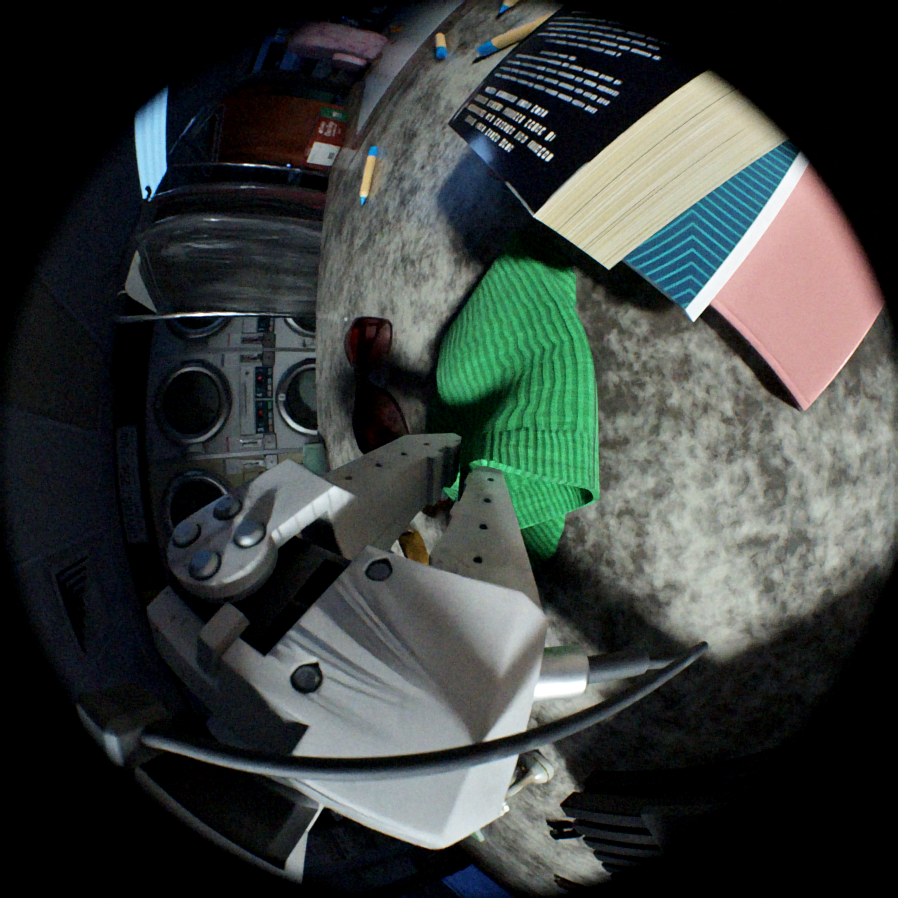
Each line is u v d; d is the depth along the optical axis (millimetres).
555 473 85
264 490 55
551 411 97
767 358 64
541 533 162
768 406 71
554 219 72
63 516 664
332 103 773
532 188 69
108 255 858
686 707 86
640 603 118
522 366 118
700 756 68
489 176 169
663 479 111
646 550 117
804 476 60
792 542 62
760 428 75
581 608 146
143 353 1488
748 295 65
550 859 123
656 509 114
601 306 126
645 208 66
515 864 169
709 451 93
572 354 105
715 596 88
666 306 100
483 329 138
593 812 77
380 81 362
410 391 280
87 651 517
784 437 67
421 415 267
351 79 591
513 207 158
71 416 800
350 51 352
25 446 400
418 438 102
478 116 79
